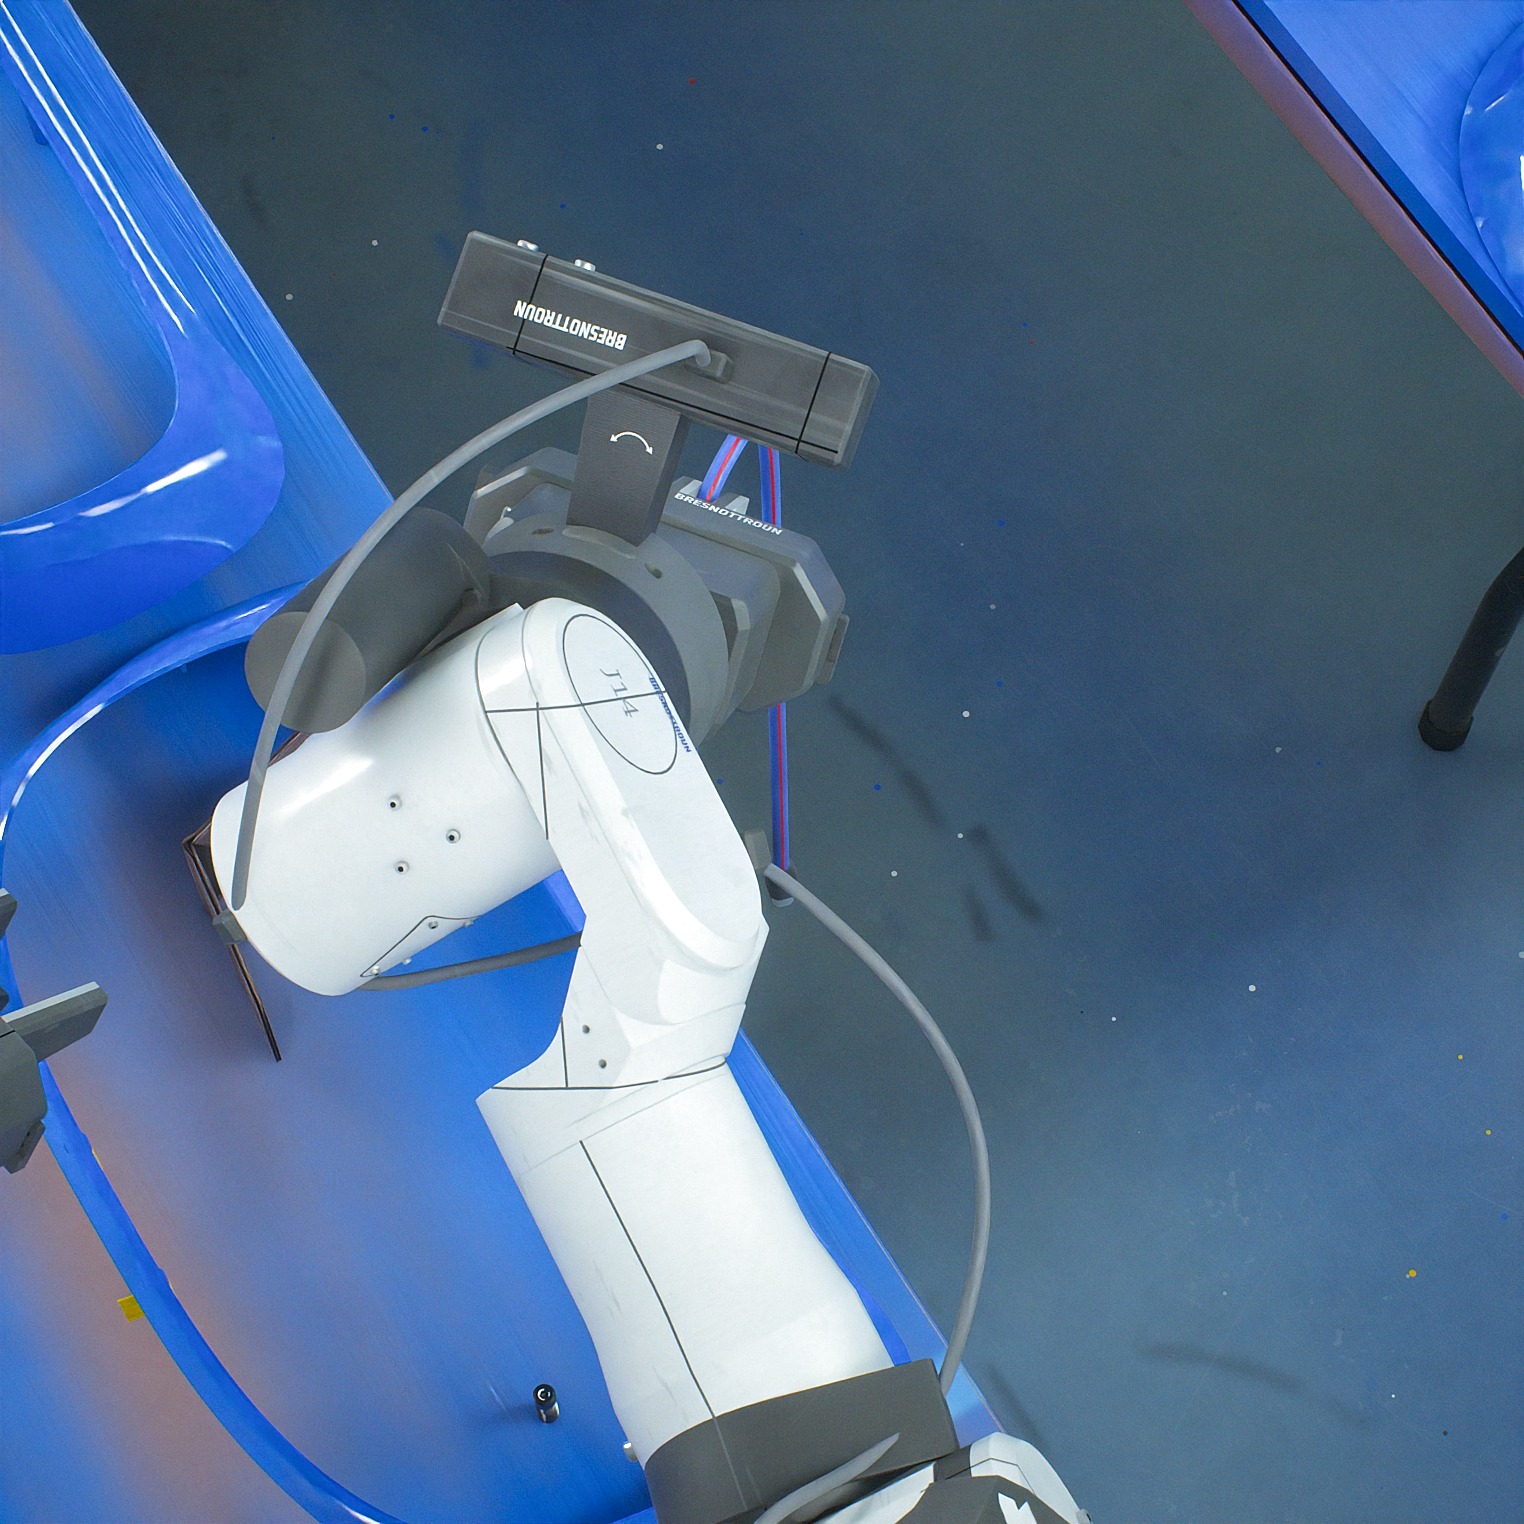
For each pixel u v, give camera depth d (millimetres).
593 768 1026
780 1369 1021
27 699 1568
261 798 1074
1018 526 2461
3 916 1408
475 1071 1498
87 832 1543
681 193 2569
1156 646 2424
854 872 2361
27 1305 1460
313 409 1623
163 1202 1477
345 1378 1447
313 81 2609
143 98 2605
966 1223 2266
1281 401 2497
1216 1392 2222
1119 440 2486
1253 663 2418
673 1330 1025
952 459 2482
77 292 1649
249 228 2560
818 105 2597
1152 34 2619
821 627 1224
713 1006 1041
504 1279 1463
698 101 2599
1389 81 1688
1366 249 2545
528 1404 1443
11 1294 1462
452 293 1136
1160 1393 2222
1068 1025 2318
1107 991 2327
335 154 2584
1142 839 2368
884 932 2344
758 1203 1039
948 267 2542
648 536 1163
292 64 2615
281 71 2613
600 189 2570
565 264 1133
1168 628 2429
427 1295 1461
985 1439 1006
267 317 1643
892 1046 2313
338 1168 1482
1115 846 2367
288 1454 1372
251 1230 1472
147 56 2619
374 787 1050
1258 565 2447
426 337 2524
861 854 2366
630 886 1021
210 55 2619
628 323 1130
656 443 1137
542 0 2635
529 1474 1431
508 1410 1442
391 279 2543
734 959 1043
